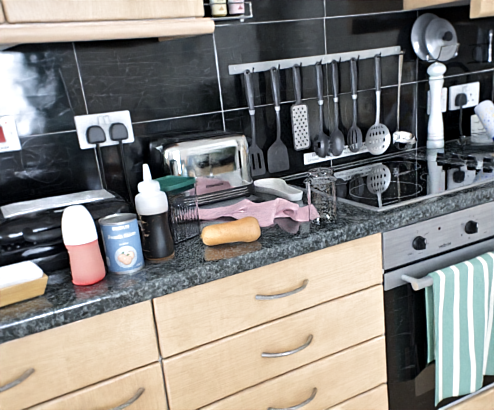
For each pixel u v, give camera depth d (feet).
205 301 3.918
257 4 5.670
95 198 4.328
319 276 4.379
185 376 3.974
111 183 5.333
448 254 5.051
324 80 6.254
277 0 5.768
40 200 4.431
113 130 5.135
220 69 5.622
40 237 3.837
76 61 4.966
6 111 4.786
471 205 4.959
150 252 3.970
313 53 6.109
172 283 3.688
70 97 4.999
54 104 4.949
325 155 6.272
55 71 4.899
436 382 4.986
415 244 4.781
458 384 5.132
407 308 4.947
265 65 5.838
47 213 4.088
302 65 6.055
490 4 5.785
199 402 4.081
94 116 5.101
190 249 4.156
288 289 4.256
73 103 5.021
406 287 4.884
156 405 3.910
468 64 7.266
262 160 6.020
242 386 4.241
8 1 3.729
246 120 5.885
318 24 6.063
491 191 5.042
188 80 5.484
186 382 3.989
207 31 4.382
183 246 4.240
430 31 6.530
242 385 4.239
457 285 4.833
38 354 3.432
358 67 6.441
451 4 6.593
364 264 4.585
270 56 5.863
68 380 3.560
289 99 6.086
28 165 4.954
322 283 4.409
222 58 5.608
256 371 4.276
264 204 5.057
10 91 4.770
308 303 4.383
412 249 4.818
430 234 4.885
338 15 6.161
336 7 6.127
